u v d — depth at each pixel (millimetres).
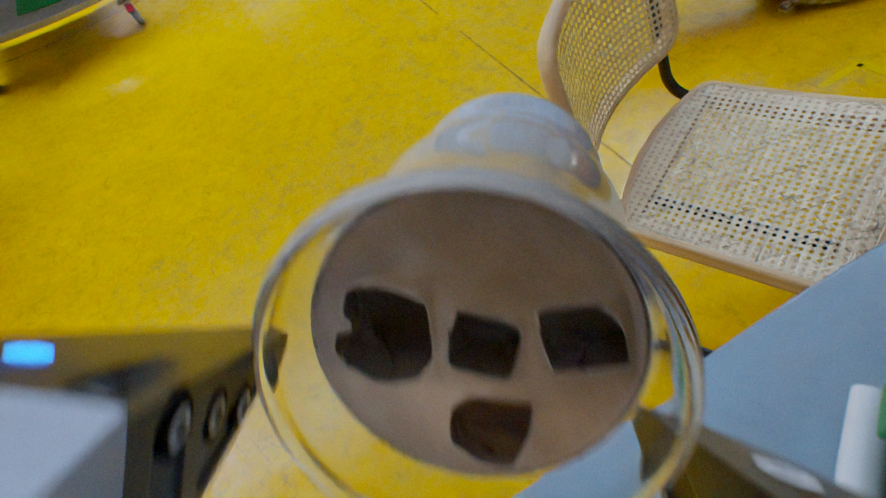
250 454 1552
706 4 2074
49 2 3138
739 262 995
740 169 1103
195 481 90
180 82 2780
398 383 118
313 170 2155
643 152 1191
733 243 1019
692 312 1442
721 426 462
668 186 1126
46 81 3116
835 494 92
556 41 914
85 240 2275
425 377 116
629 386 109
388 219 105
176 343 95
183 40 3012
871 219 985
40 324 2065
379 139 2155
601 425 113
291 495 1455
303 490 1454
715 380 483
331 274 111
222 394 90
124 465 62
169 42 3038
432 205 102
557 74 896
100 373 74
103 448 57
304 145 2255
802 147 1094
